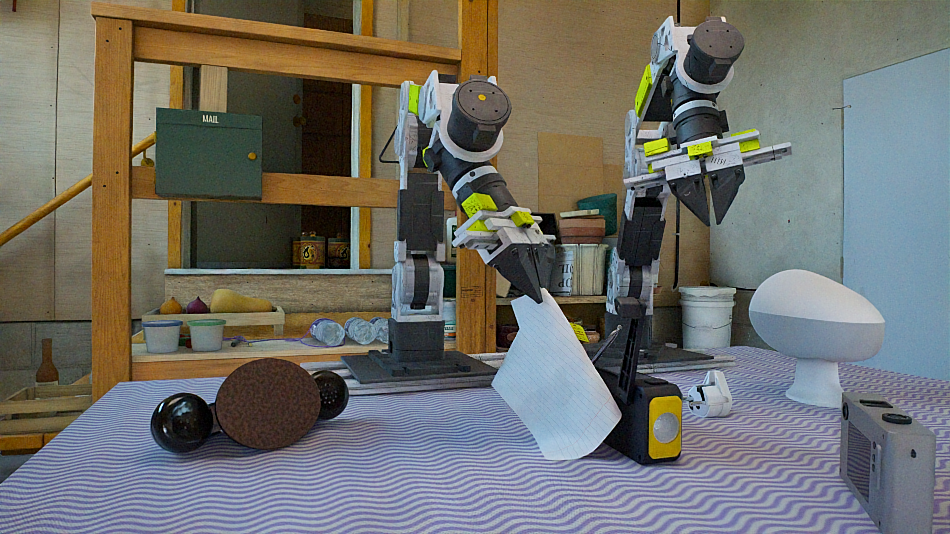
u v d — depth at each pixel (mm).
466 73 1838
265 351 1667
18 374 2437
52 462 546
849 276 2819
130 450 588
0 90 2391
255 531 417
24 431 1488
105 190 1485
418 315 945
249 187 1566
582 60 3404
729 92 3590
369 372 896
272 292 2746
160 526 420
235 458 572
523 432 673
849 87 2814
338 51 1733
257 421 593
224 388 581
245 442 575
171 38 1570
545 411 629
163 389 871
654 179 749
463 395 859
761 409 779
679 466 560
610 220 3235
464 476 533
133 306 2588
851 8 2807
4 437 1456
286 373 637
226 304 2017
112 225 1491
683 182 716
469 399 834
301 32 1651
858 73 2768
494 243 598
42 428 1502
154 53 1555
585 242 2972
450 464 564
